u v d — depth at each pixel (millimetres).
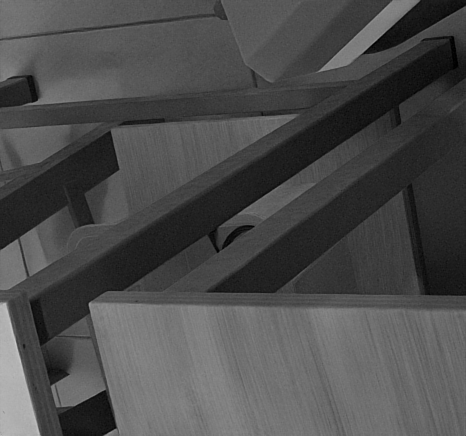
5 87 1634
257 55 108
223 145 1354
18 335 762
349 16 98
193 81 1564
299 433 684
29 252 1776
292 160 1095
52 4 1626
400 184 962
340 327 651
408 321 631
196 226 973
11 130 1723
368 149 976
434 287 1496
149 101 1396
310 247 846
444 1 1073
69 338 1791
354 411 663
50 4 1628
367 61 1446
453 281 1482
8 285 1813
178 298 705
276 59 107
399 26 1039
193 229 970
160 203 973
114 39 1599
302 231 838
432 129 1013
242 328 680
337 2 95
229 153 1353
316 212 855
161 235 936
